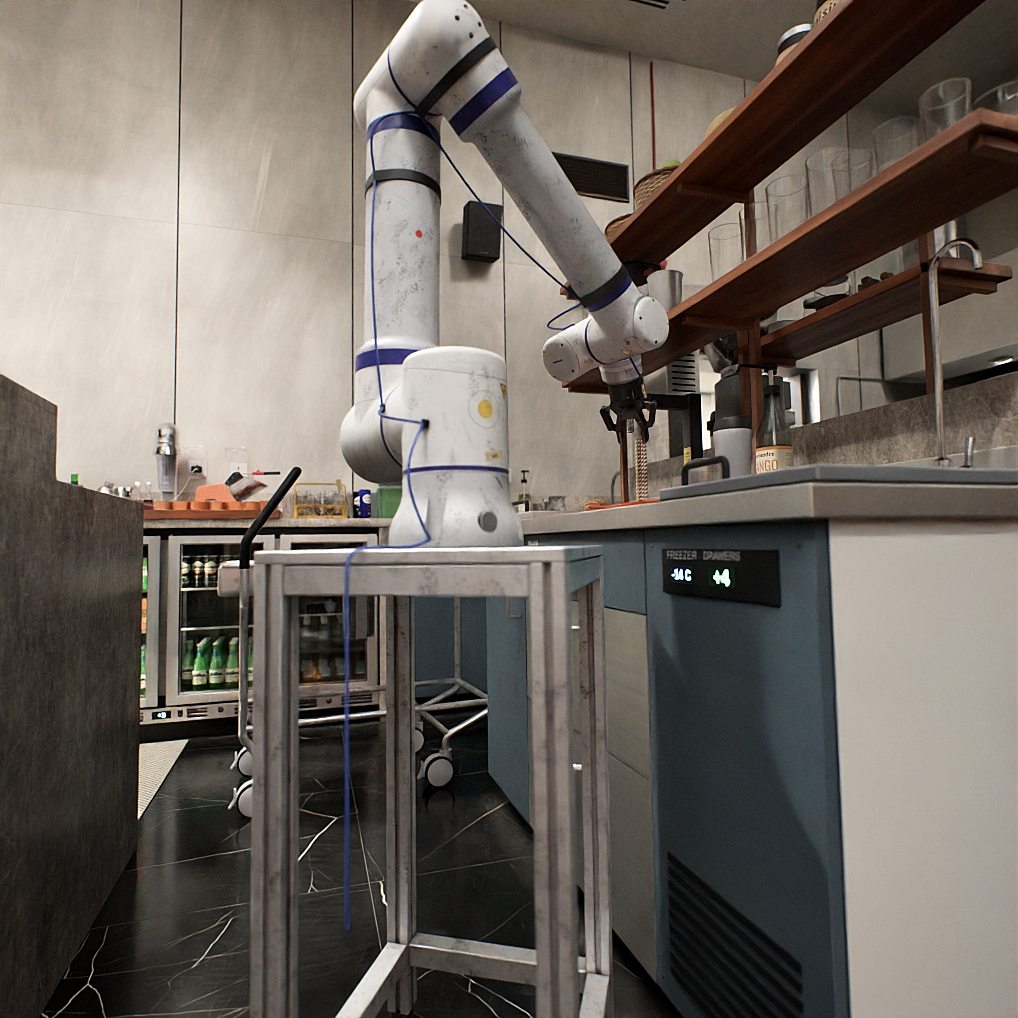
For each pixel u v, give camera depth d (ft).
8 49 10.791
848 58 3.794
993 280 4.082
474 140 3.521
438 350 2.922
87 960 4.262
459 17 3.169
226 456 11.392
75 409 10.750
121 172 11.180
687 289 6.873
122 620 5.382
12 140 10.725
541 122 13.615
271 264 11.821
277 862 2.499
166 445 10.556
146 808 6.750
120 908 4.875
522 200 3.644
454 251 12.870
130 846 5.648
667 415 6.715
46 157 10.856
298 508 11.133
